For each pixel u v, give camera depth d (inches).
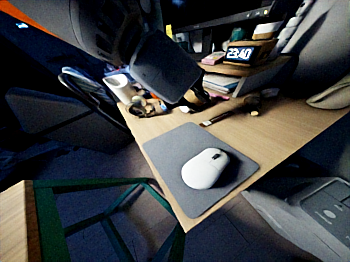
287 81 13.76
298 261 17.60
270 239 20.12
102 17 3.49
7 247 5.55
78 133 26.61
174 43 5.14
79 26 3.62
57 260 5.71
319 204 10.67
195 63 5.99
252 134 8.84
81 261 21.54
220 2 10.46
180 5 13.74
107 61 5.54
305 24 10.02
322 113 9.43
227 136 9.06
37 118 19.58
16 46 44.55
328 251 10.82
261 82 13.53
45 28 3.99
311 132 8.17
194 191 6.22
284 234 17.28
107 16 3.51
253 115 10.54
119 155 40.66
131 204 27.81
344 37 8.96
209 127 10.19
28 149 51.72
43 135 21.74
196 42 20.80
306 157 18.36
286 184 16.27
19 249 5.42
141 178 27.97
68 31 3.84
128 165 36.77
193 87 7.48
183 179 6.18
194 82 6.66
